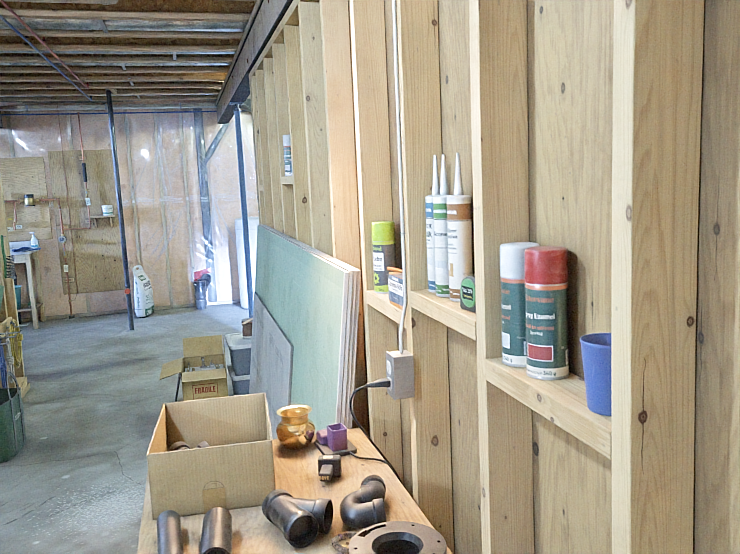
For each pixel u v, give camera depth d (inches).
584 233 40.83
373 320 78.92
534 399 40.99
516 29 45.20
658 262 31.42
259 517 59.76
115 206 320.58
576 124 40.76
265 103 166.41
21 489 139.41
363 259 78.43
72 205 315.99
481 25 44.58
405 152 60.90
